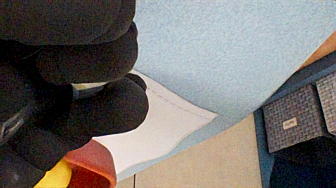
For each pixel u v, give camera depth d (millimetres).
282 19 248
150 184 1293
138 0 237
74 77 65
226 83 327
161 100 360
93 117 73
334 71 1583
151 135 444
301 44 272
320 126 1551
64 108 74
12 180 71
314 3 233
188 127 417
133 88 75
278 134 1748
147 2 239
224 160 1596
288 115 1733
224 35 266
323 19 246
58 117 73
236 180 1584
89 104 73
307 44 271
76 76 65
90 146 441
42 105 75
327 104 1555
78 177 535
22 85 64
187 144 469
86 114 73
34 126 73
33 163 73
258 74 312
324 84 1606
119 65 64
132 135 447
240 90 338
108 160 464
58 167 453
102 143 477
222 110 377
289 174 1817
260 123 1867
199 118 394
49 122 72
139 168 573
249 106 366
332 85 1566
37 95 71
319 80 1640
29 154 72
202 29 261
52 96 72
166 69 311
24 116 76
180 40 274
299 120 1662
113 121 73
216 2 236
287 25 253
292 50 279
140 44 280
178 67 307
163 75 320
